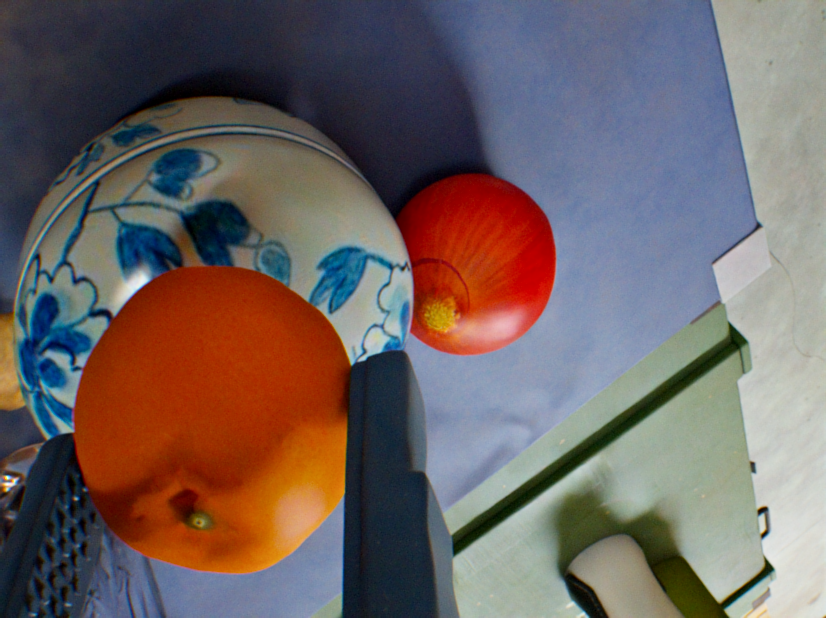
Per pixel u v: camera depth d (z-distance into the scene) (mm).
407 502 120
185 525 129
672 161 409
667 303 486
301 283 209
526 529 742
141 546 130
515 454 494
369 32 269
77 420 126
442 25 285
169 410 121
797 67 1358
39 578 115
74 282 174
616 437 734
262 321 134
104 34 209
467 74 306
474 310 289
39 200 227
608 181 391
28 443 277
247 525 133
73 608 123
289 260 204
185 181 183
